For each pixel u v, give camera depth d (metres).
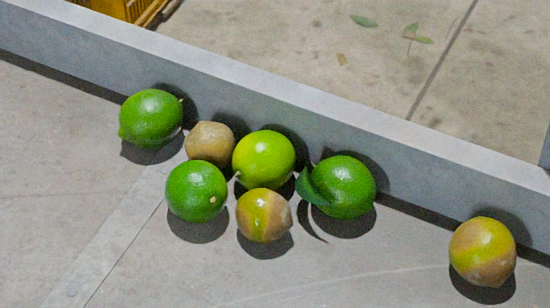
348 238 0.858
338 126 0.858
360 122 0.851
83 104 0.966
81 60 0.967
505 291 0.822
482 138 1.888
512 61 2.023
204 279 0.832
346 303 0.816
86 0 1.917
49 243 0.858
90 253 0.850
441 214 0.875
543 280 0.828
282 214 0.831
